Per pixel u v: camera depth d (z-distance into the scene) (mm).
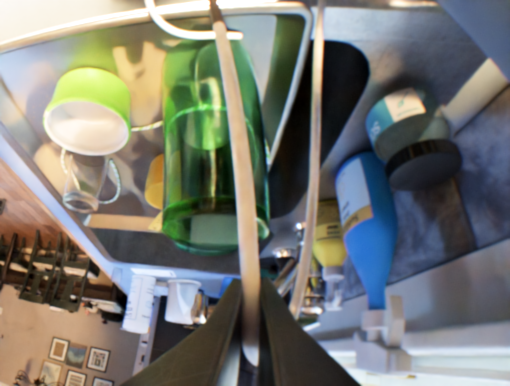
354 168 227
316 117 111
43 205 647
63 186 498
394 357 138
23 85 311
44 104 333
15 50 266
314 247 324
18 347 4565
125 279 1185
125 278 1166
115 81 261
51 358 4232
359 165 221
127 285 1304
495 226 101
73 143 325
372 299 193
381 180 197
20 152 454
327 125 248
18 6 223
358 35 131
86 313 4215
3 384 4374
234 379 58
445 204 157
